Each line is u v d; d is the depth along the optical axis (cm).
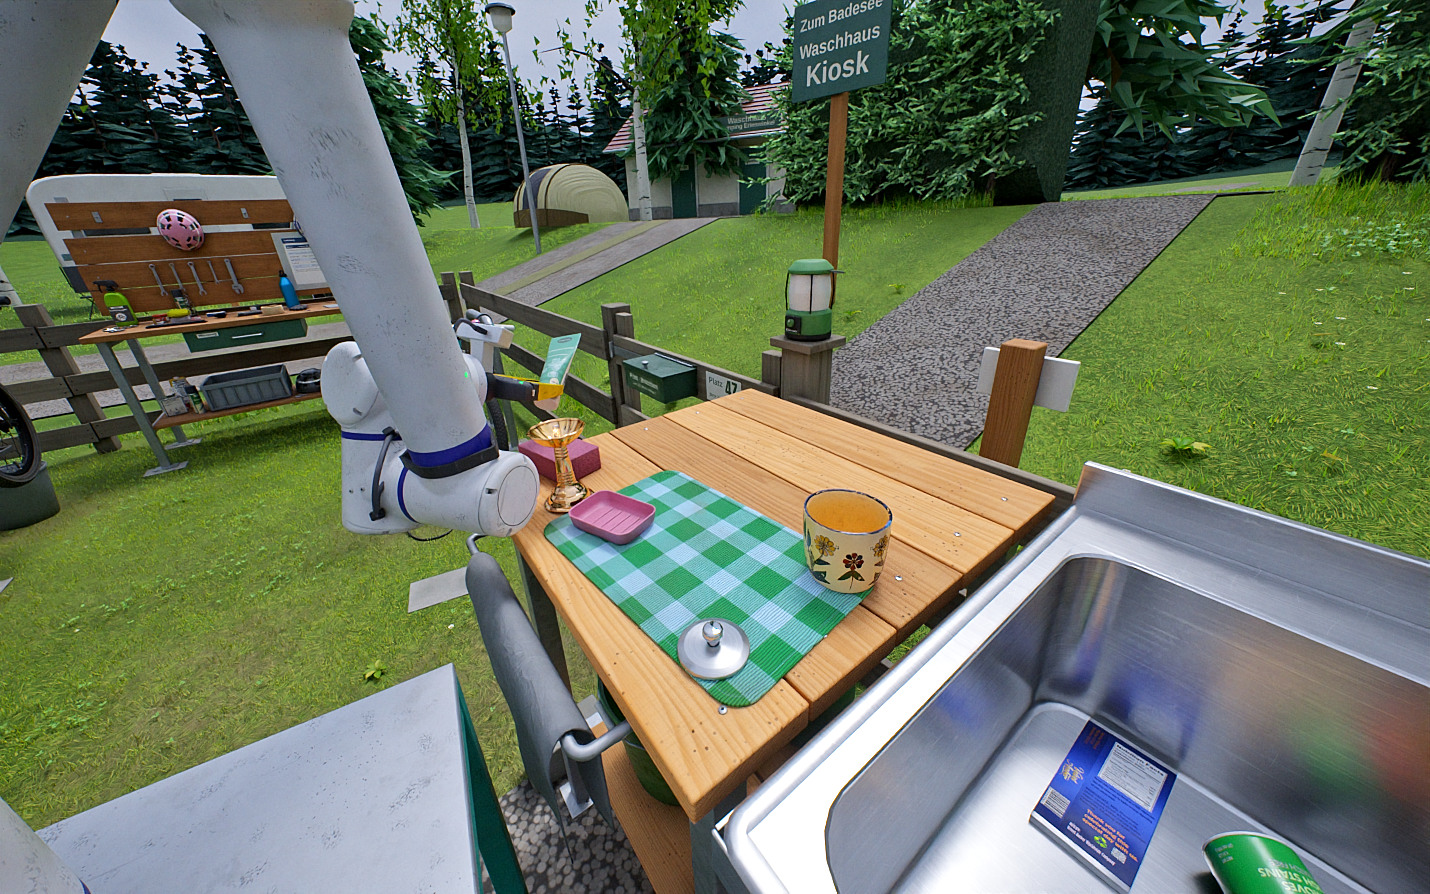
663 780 85.1
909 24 504.8
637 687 41.9
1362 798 42.9
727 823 32.0
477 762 52.8
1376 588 45.0
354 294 42.0
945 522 61.6
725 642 44.4
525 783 115.4
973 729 48.2
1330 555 46.8
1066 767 53.7
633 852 101.8
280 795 39.4
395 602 174.0
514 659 51.0
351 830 36.8
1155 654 52.9
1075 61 434.3
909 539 58.8
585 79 1186.2
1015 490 67.7
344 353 55.5
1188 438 165.5
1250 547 51.1
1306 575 48.4
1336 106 293.9
